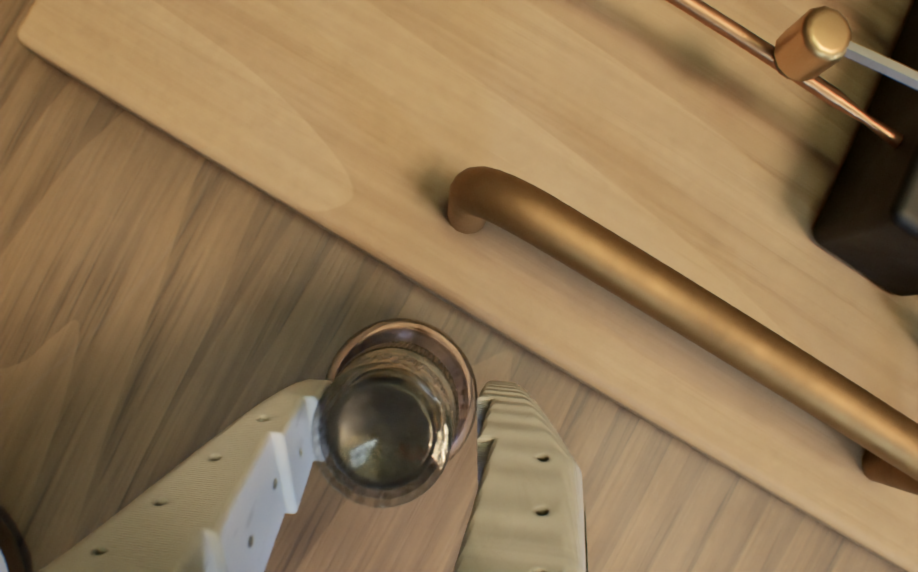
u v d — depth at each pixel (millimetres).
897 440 132
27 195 188
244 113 171
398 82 173
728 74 177
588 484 190
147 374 187
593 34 176
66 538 183
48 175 189
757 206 175
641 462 191
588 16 176
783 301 174
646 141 175
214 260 189
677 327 134
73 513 184
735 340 132
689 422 171
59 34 171
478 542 85
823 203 176
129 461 185
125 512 89
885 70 130
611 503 190
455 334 190
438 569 187
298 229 190
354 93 173
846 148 177
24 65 190
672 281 133
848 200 161
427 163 172
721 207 175
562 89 175
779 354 132
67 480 184
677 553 190
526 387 190
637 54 176
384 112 173
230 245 189
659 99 175
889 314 175
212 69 172
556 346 171
